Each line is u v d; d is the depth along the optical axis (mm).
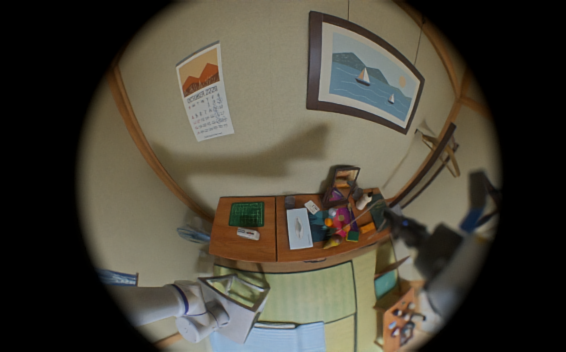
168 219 460
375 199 672
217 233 532
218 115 308
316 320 434
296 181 647
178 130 297
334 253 474
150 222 268
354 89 249
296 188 701
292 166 554
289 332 290
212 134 364
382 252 912
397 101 228
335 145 464
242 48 133
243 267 922
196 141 372
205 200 778
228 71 191
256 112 333
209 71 164
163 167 424
